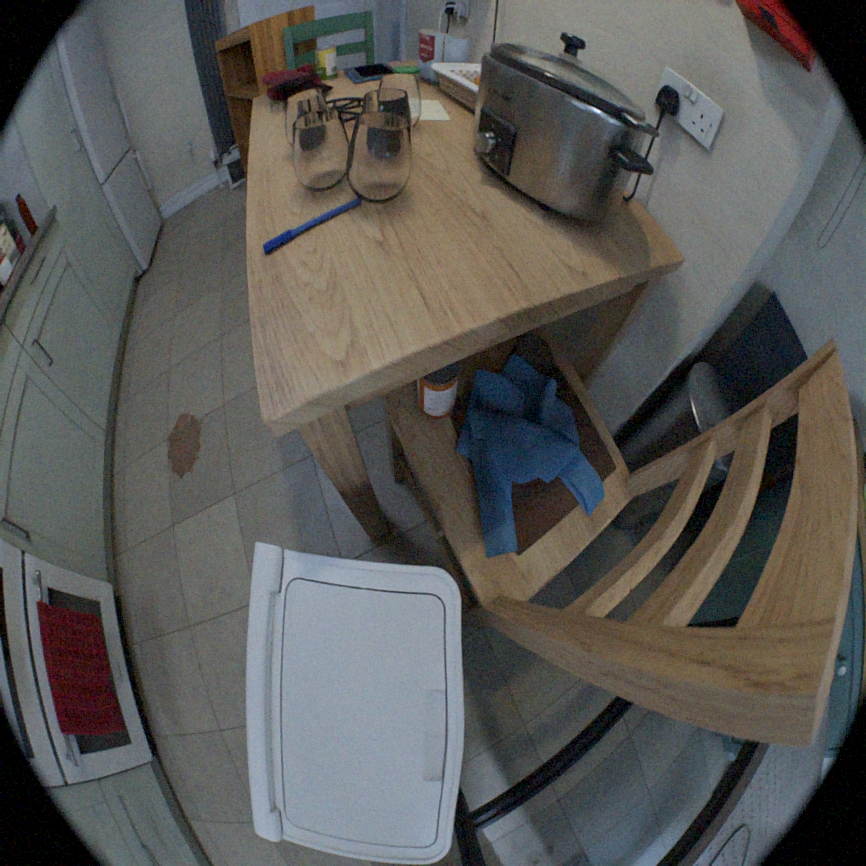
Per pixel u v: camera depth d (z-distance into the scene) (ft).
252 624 1.090
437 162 1.478
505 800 1.591
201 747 1.905
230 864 1.175
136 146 3.541
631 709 2.376
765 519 1.769
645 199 1.613
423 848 0.761
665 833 1.397
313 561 1.269
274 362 0.934
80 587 1.566
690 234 1.380
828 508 0.221
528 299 1.093
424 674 1.128
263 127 1.818
